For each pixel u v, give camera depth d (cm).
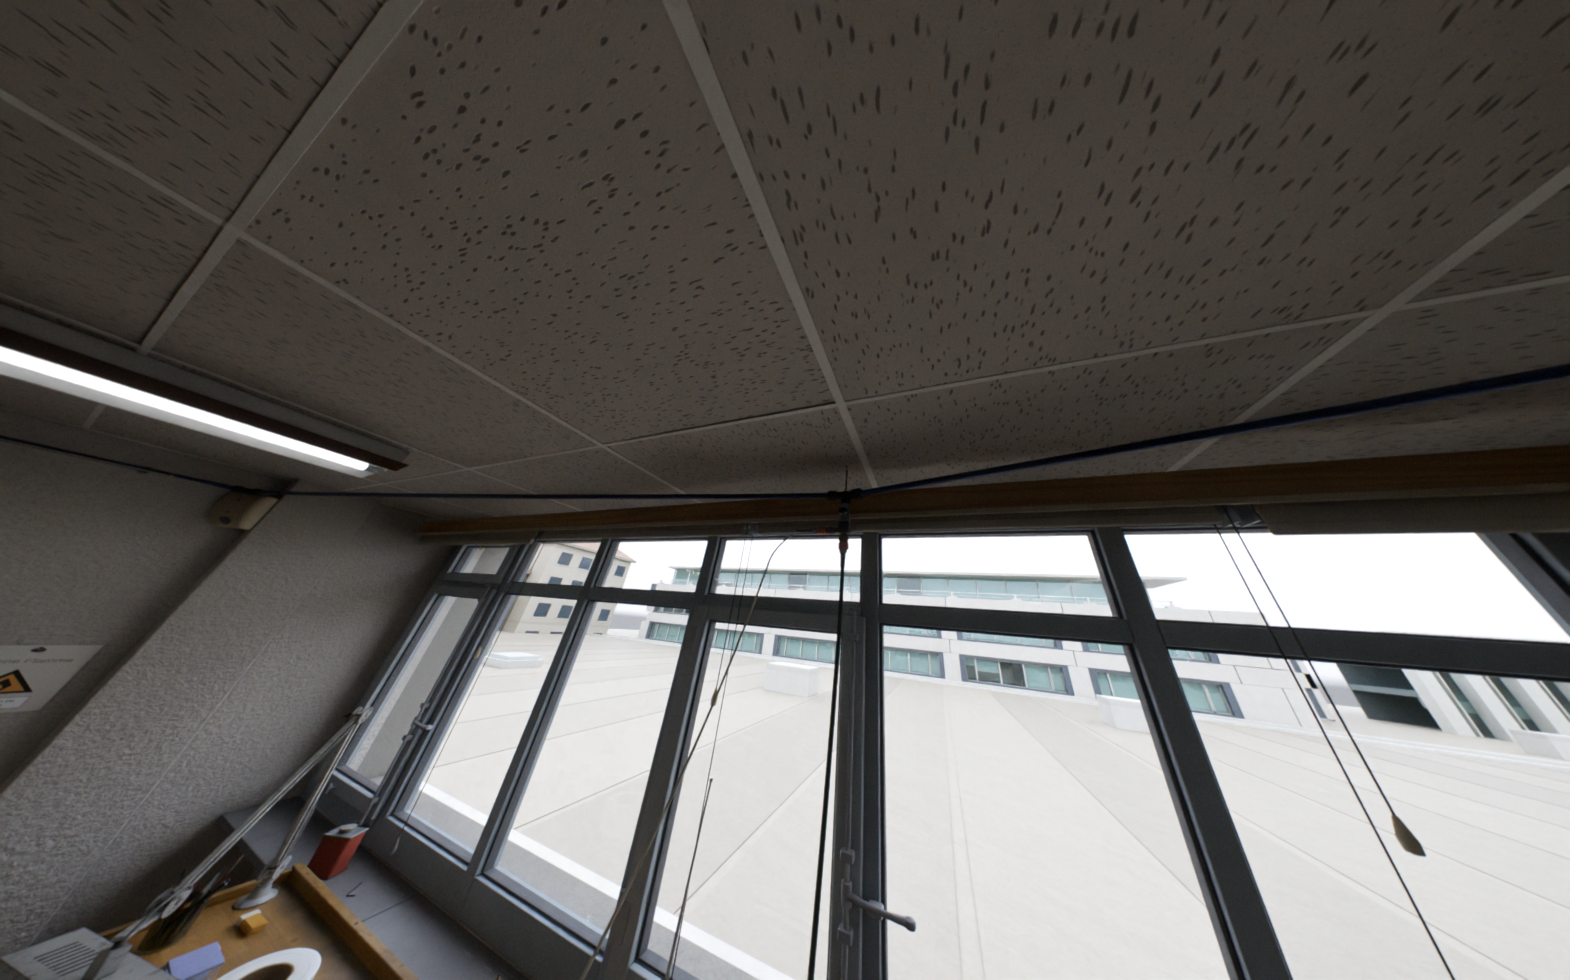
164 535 127.3
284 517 146.4
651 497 99.9
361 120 33.0
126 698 115.3
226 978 65.6
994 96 27.8
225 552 136.8
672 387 67.1
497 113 31.7
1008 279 41.4
